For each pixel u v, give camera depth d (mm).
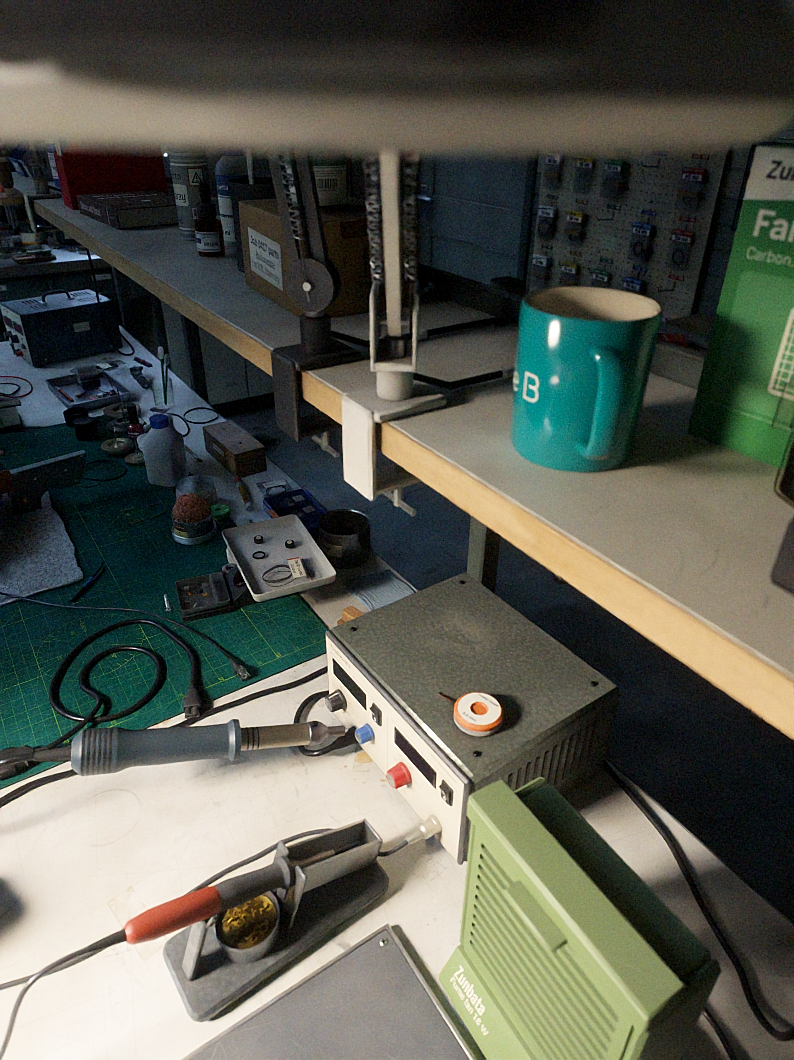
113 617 952
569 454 416
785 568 319
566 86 102
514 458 441
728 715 1959
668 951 405
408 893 634
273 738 701
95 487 1259
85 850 665
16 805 706
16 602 977
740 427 446
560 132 109
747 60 115
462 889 638
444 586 814
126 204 1142
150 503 1213
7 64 72
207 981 557
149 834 681
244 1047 524
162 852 665
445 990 561
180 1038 535
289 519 1071
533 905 423
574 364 389
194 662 872
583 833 469
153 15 65
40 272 2839
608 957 381
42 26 67
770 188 389
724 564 345
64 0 65
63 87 102
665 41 105
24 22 66
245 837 679
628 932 393
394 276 424
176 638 908
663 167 2260
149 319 3409
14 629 928
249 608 973
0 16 66
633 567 341
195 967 551
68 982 567
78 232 1125
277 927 575
